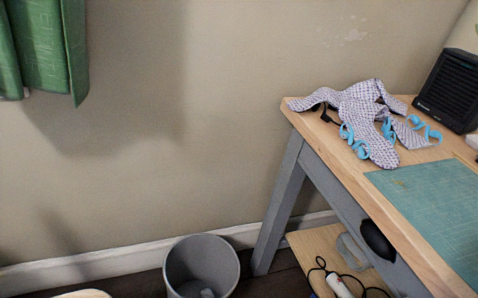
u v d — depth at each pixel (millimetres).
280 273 1292
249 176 1092
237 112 895
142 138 846
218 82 812
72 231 979
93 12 620
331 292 1043
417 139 751
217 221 1196
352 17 821
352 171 618
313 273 1092
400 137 736
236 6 706
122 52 688
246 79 835
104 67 696
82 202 919
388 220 533
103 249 1081
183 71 762
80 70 492
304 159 845
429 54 1000
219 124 901
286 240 1213
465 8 927
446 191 611
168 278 1040
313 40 827
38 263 1009
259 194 1176
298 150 863
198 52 744
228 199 1134
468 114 799
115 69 706
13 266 983
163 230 1123
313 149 802
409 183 613
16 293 1052
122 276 1177
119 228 1041
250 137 974
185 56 740
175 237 1168
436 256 473
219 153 974
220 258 1102
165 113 820
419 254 476
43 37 468
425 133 767
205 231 1210
